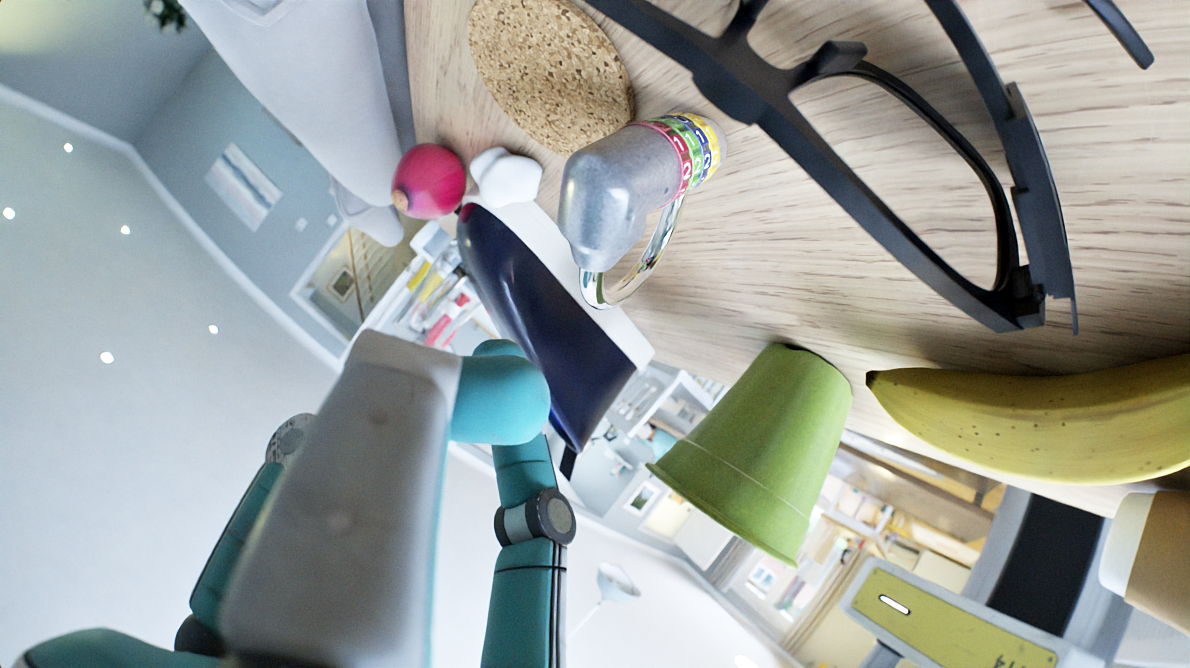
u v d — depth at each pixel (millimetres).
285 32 101
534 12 100
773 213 130
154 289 1279
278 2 84
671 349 398
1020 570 245
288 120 181
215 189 2250
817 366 187
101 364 650
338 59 146
